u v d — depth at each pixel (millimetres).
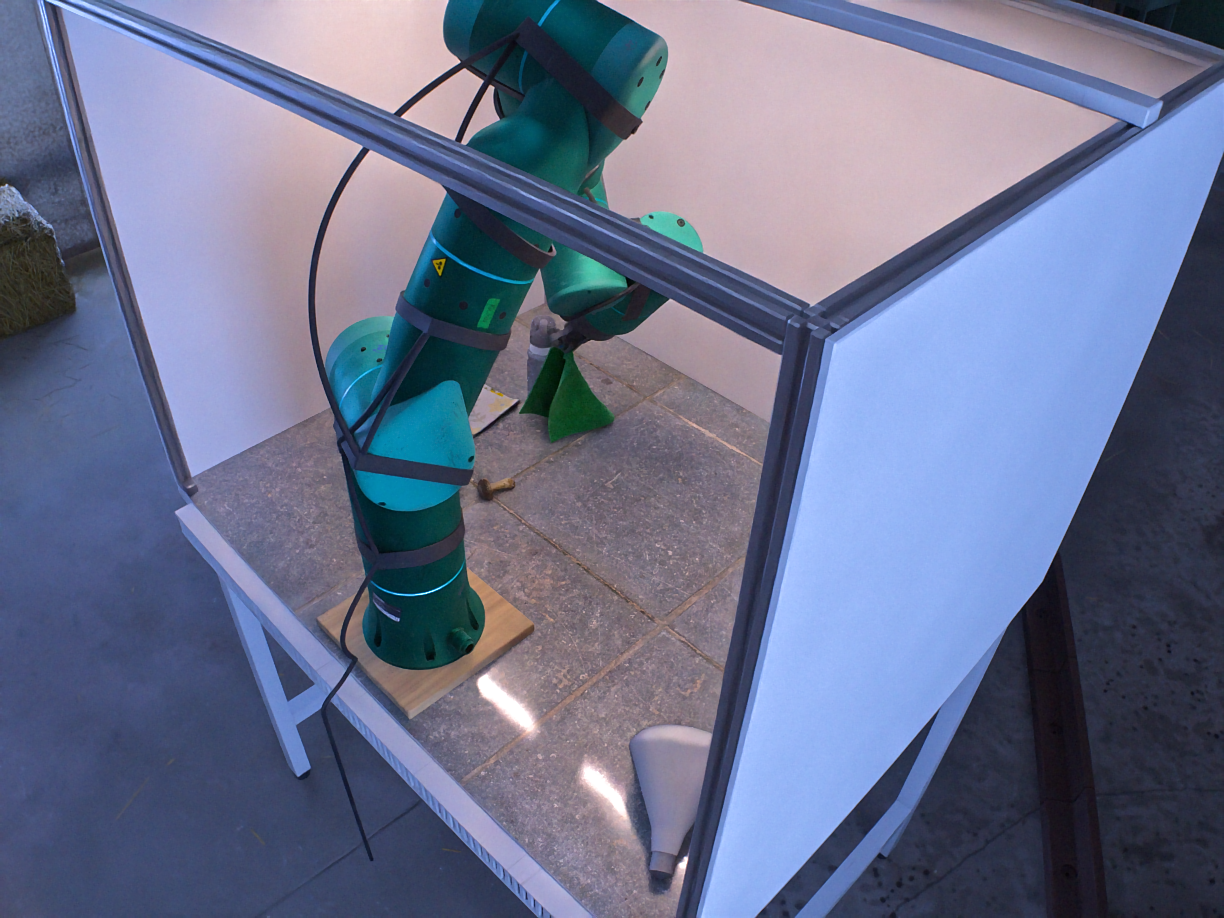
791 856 921
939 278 449
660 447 1542
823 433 433
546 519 1407
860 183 1260
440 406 875
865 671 739
